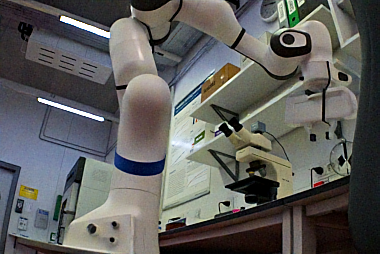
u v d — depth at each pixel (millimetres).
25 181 5448
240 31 942
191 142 3148
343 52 1711
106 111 6790
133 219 602
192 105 3374
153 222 643
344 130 1577
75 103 6503
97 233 590
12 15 3578
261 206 880
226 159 2412
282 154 1967
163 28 920
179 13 896
